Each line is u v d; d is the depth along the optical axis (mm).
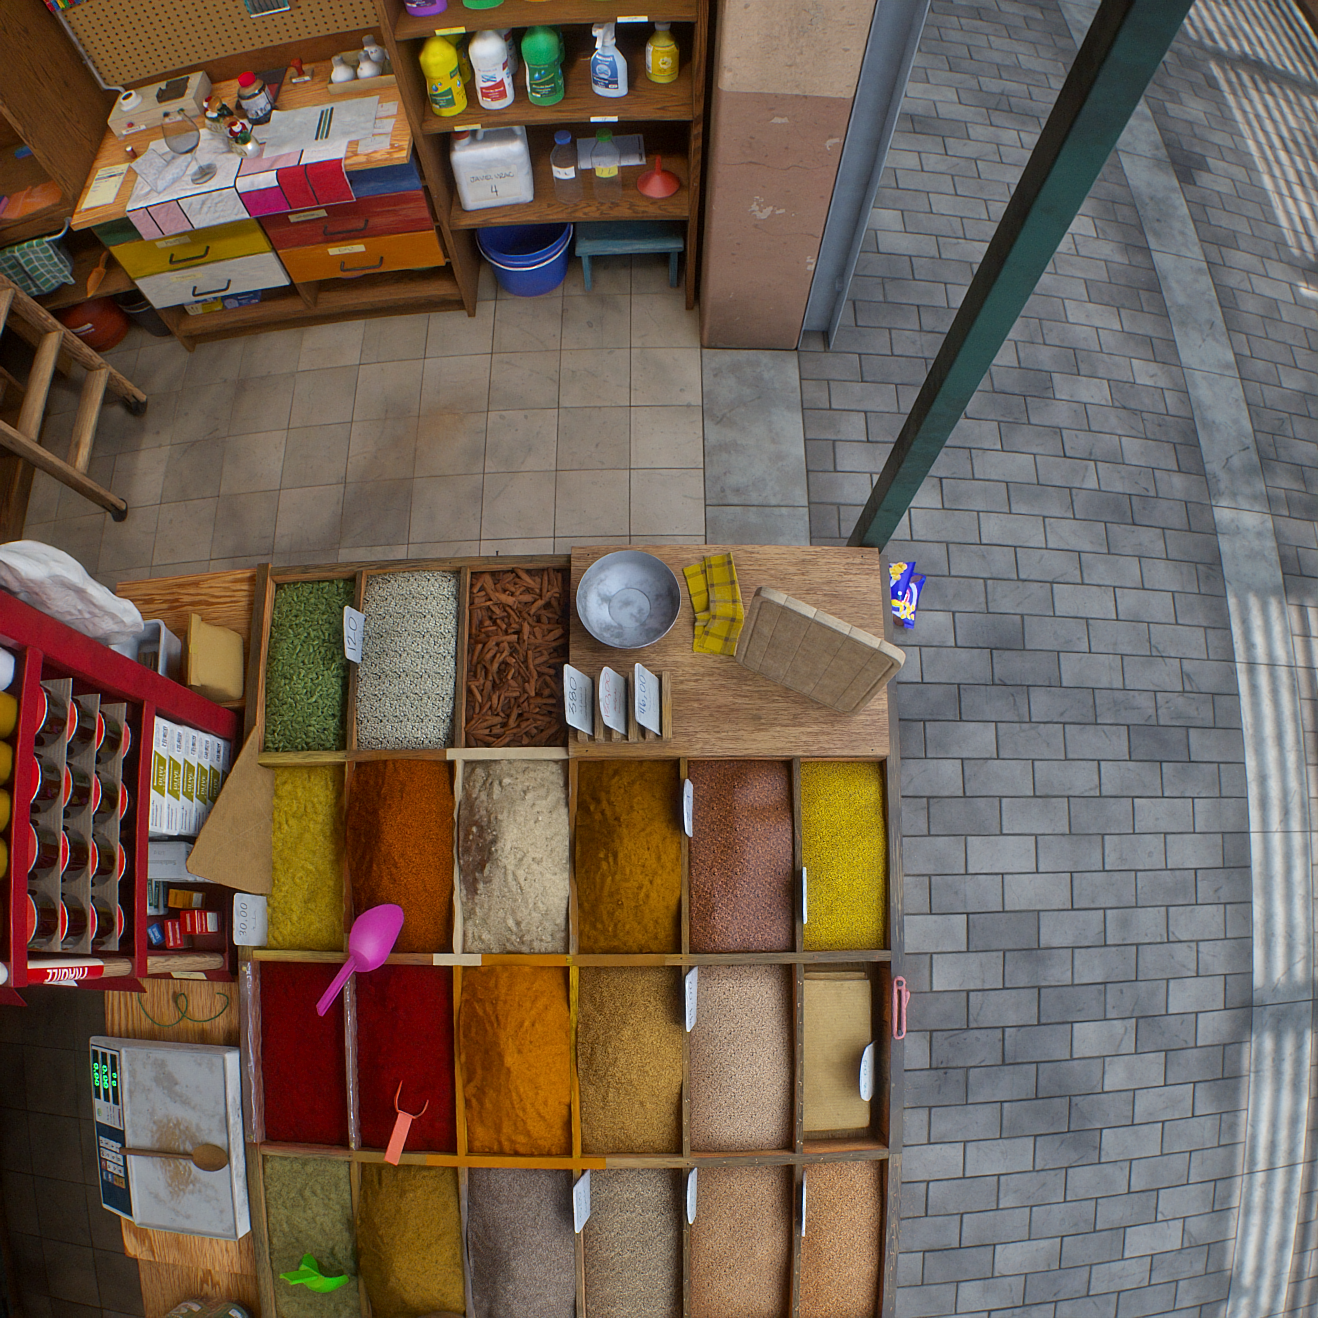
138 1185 1571
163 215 1923
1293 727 2632
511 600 1738
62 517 2688
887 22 1477
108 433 2714
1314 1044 2540
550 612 1754
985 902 2581
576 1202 1587
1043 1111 2530
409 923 1681
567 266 2741
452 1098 1668
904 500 1538
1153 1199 2502
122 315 2665
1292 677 2646
